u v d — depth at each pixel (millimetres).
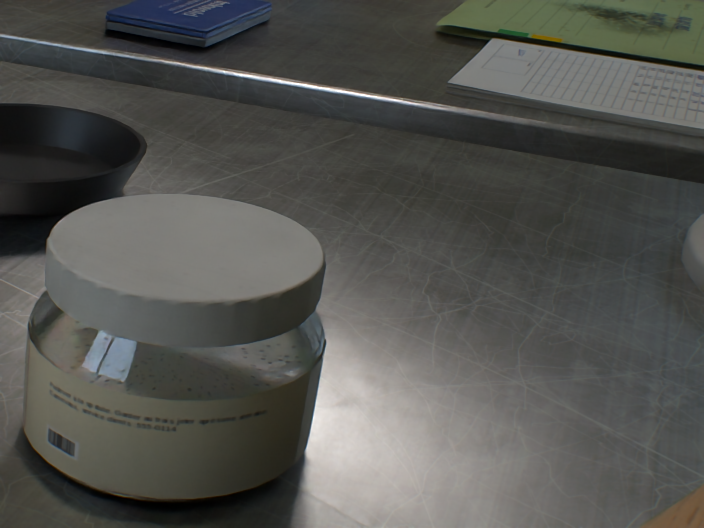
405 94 770
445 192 613
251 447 351
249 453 352
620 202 620
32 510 349
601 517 368
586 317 494
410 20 963
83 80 742
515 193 620
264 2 918
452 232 565
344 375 434
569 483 383
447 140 690
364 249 538
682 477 392
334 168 632
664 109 765
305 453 386
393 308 487
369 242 546
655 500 379
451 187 620
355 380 431
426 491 373
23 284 480
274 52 839
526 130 741
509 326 480
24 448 377
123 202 386
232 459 349
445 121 755
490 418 415
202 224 376
